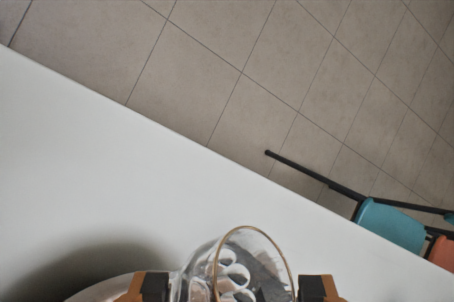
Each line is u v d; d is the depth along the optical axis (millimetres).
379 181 2189
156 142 543
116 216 534
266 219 688
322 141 1879
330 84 1830
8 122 443
